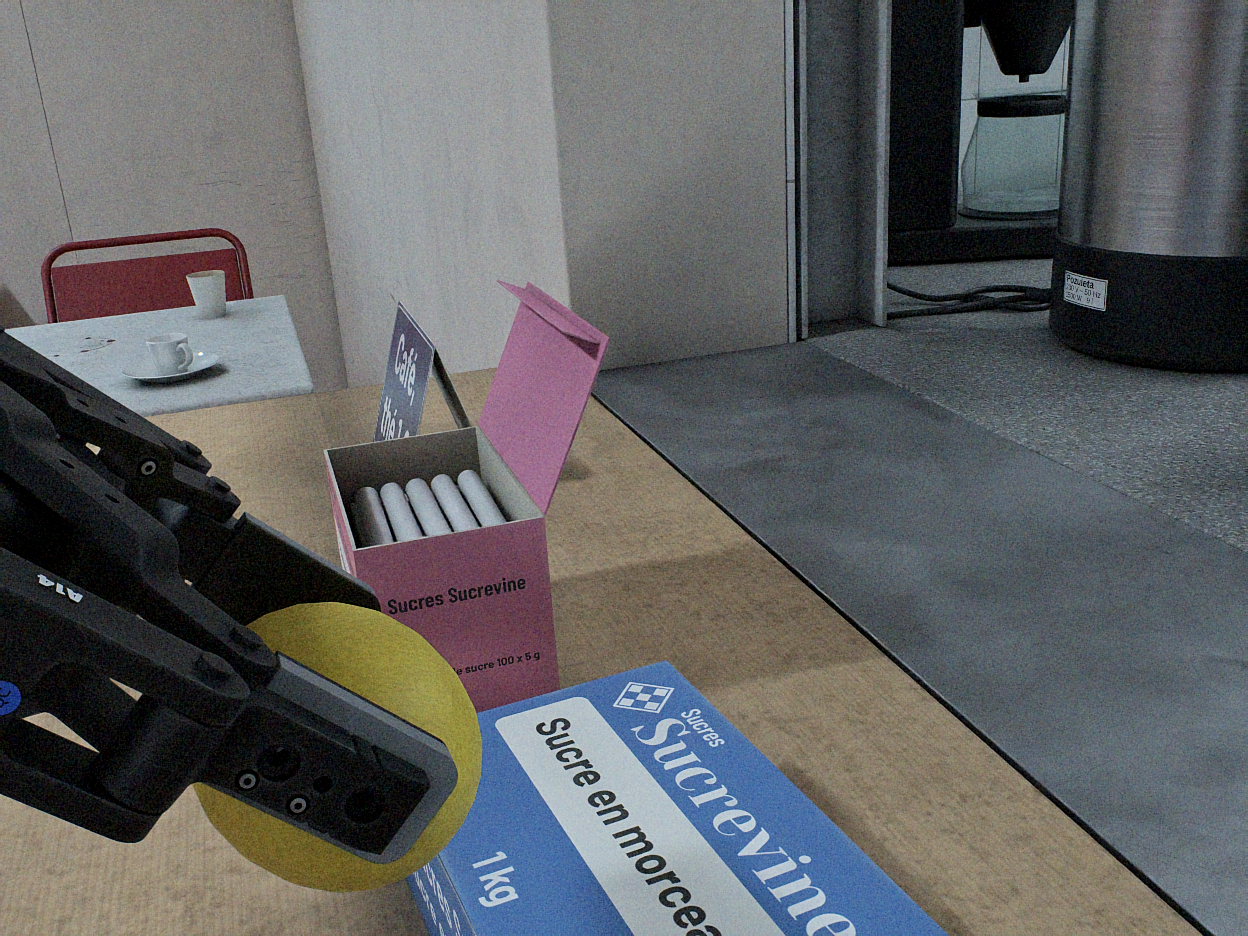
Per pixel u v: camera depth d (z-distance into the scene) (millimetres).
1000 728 473
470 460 591
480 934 306
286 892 406
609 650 552
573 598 605
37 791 152
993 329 1060
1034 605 568
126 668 152
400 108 1710
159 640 160
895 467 752
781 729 482
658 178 977
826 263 1103
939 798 433
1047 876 391
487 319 1338
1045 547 628
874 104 1036
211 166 3446
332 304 3676
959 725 477
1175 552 613
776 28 968
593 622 579
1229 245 856
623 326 1007
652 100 955
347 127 2469
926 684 509
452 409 834
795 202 1034
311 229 3587
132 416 266
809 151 1063
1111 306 917
